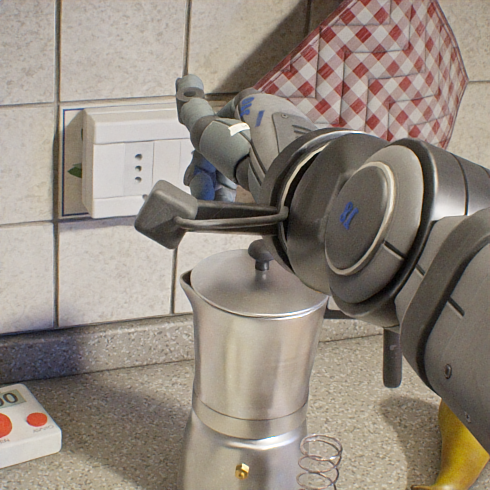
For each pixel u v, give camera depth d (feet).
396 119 3.084
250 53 3.083
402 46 3.004
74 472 2.903
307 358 2.630
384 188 1.251
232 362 2.581
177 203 1.373
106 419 3.119
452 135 3.431
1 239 3.059
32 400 3.056
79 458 2.956
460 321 1.101
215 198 1.916
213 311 2.541
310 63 2.945
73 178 3.059
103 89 2.979
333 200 1.406
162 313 3.341
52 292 3.185
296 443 2.733
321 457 2.676
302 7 3.077
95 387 3.252
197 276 2.621
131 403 3.196
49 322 3.221
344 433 3.145
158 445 3.033
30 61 2.877
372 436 3.142
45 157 3.005
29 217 3.062
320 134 1.549
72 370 3.285
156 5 2.930
